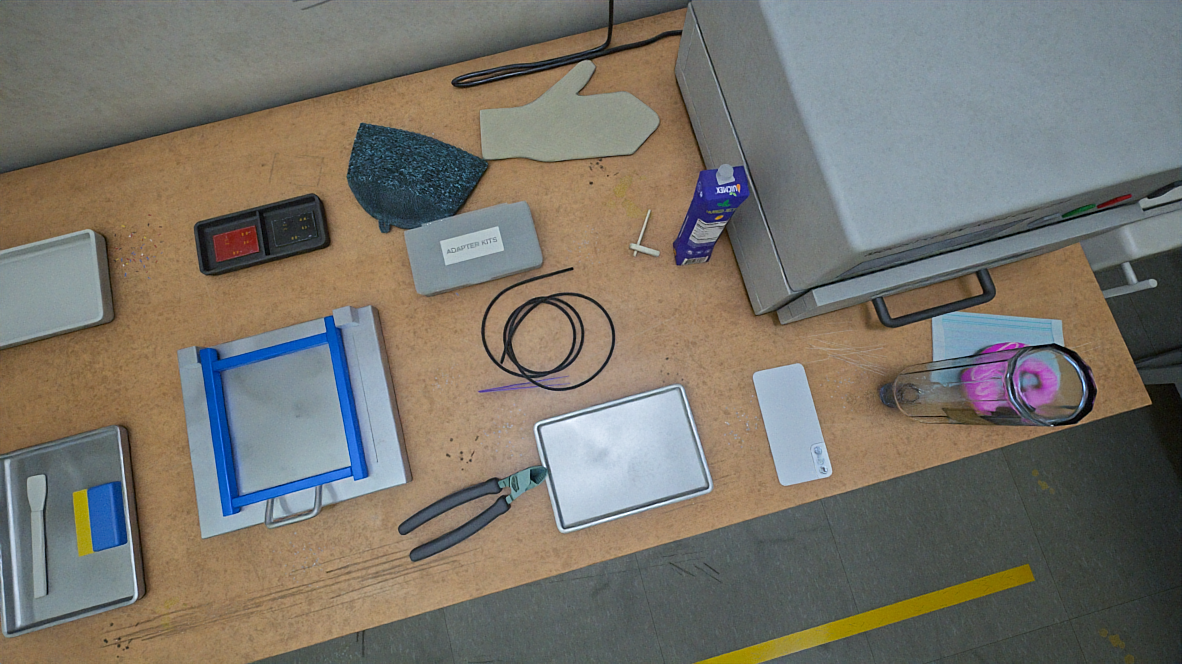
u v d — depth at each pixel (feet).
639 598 4.154
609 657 4.080
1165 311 4.540
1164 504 4.263
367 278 1.890
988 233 1.346
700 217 1.503
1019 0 1.198
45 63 1.615
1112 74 1.165
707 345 1.844
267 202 1.942
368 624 1.690
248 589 1.710
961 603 4.139
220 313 1.870
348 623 1.691
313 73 1.936
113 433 1.788
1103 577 4.169
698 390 1.817
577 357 1.838
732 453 1.779
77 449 1.780
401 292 1.881
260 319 1.866
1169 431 4.364
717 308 1.867
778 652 4.081
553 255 1.903
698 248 1.713
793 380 1.816
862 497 4.281
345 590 1.708
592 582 4.175
